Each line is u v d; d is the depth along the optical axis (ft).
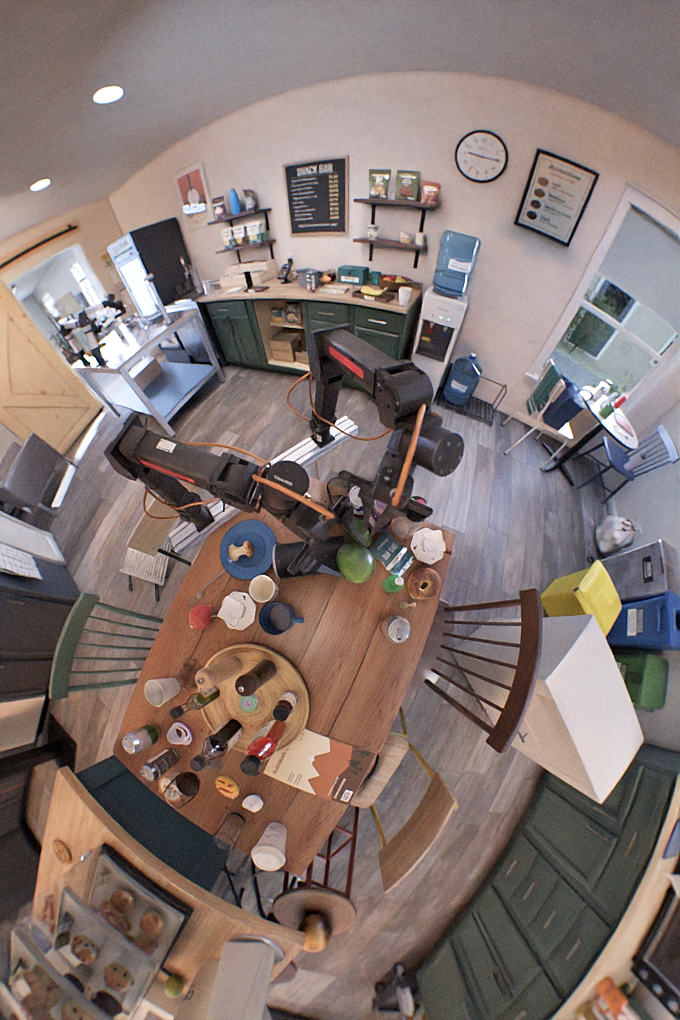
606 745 0.967
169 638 1.834
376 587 2.110
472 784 2.418
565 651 1.651
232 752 1.375
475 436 6.088
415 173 1.936
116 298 5.513
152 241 3.582
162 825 0.776
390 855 0.859
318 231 3.920
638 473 3.649
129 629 3.785
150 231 3.295
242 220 3.847
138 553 4.600
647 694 1.452
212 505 2.349
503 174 1.485
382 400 0.972
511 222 2.263
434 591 1.997
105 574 4.304
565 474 5.471
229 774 1.257
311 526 0.987
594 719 1.177
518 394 5.803
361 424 6.213
